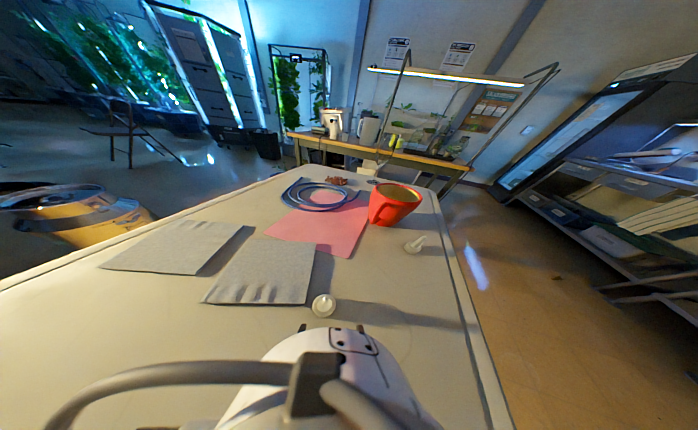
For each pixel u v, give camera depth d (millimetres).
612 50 1531
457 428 132
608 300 1053
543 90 1842
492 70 1821
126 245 234
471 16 1624
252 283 206
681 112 1311
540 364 699
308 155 1941
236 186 1688
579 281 1177
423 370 160
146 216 833
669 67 1227
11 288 171
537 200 1847
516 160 2428
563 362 717
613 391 654
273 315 183
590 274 1262
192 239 254
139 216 786
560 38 1566
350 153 1060
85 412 115
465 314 216
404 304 216
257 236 285
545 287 1082
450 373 161
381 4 1735
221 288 196
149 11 1596
